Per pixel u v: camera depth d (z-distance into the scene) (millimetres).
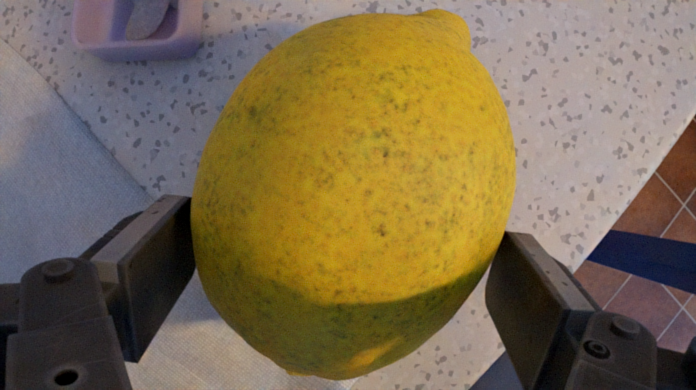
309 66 82
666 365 66
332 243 77
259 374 149
